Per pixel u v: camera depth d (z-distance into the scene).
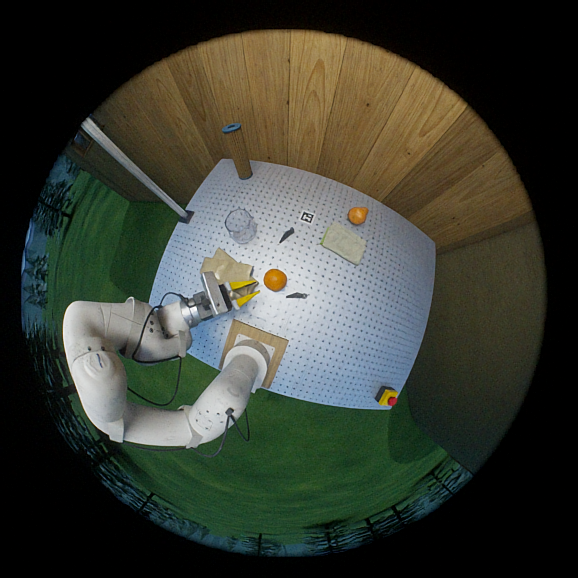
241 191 0.487
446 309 0.639
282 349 0.441
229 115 0.304
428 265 0.471
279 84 0.148
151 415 0.124
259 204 0.482
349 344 0.454
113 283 1.288
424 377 0.874
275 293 0.464
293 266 0.469
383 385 0.443
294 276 0.467
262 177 0.491
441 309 0.688
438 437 0.496
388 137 0.241
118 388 0.064
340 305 0.462
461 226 0.339
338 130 0.313
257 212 0.480
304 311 0.461
